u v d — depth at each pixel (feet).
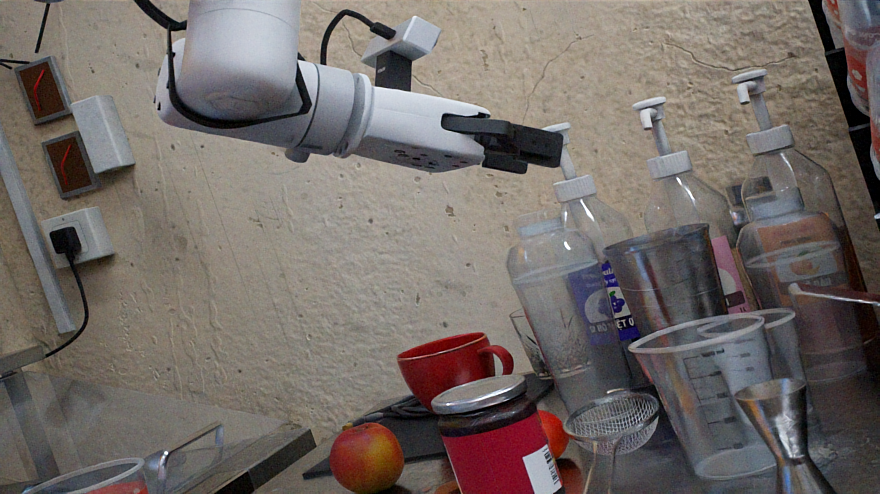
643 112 3.673
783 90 4.628
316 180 5.351
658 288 3.416
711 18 4.670
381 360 5.398
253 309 5.571
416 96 2.884
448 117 2.915
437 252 5.218
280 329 5.542
